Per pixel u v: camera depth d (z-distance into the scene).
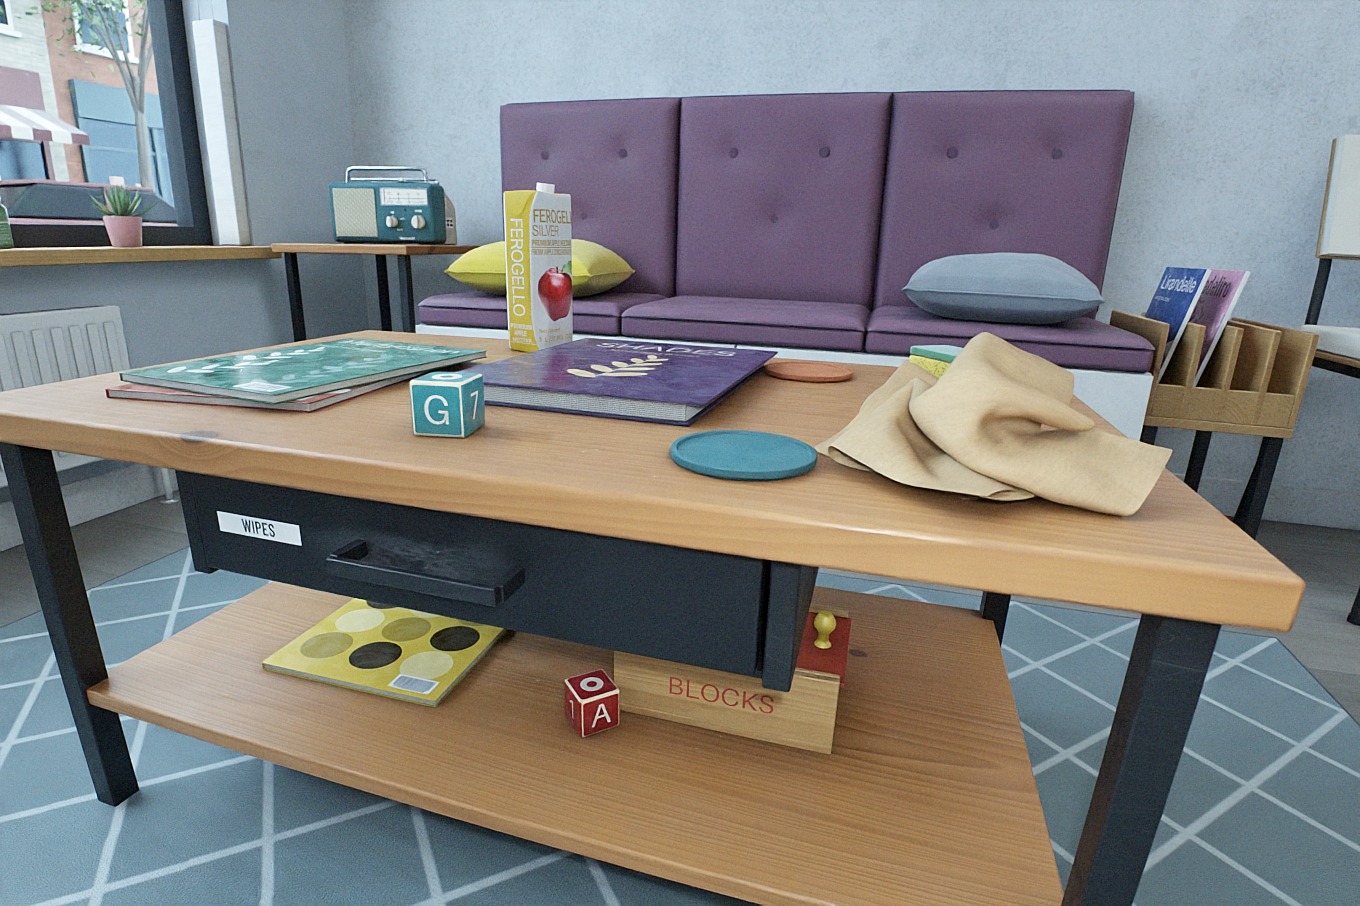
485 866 0.654
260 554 0.527
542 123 1.764
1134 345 1.191
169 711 0.636
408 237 1.744
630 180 1.738
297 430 0.499
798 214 1.646
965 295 1.274
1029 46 1.493
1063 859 0.673
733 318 1.385
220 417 0.530
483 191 1.954
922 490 0.409
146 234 1.614
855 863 0.501
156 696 0.656
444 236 1.807
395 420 0.534
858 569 0.362
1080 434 0.409
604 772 0.584
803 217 1.644
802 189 1.627
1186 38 1.406
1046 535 0.347
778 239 1.676
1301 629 1.117
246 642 0.752
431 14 1.856
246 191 1.712
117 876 0.620
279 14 1.729
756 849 0.512
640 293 1.791
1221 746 0.833
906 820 0.540
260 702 0.655
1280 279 1.473
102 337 1.340
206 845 0.660
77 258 1.299
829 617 0.642
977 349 0.418
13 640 0.979
